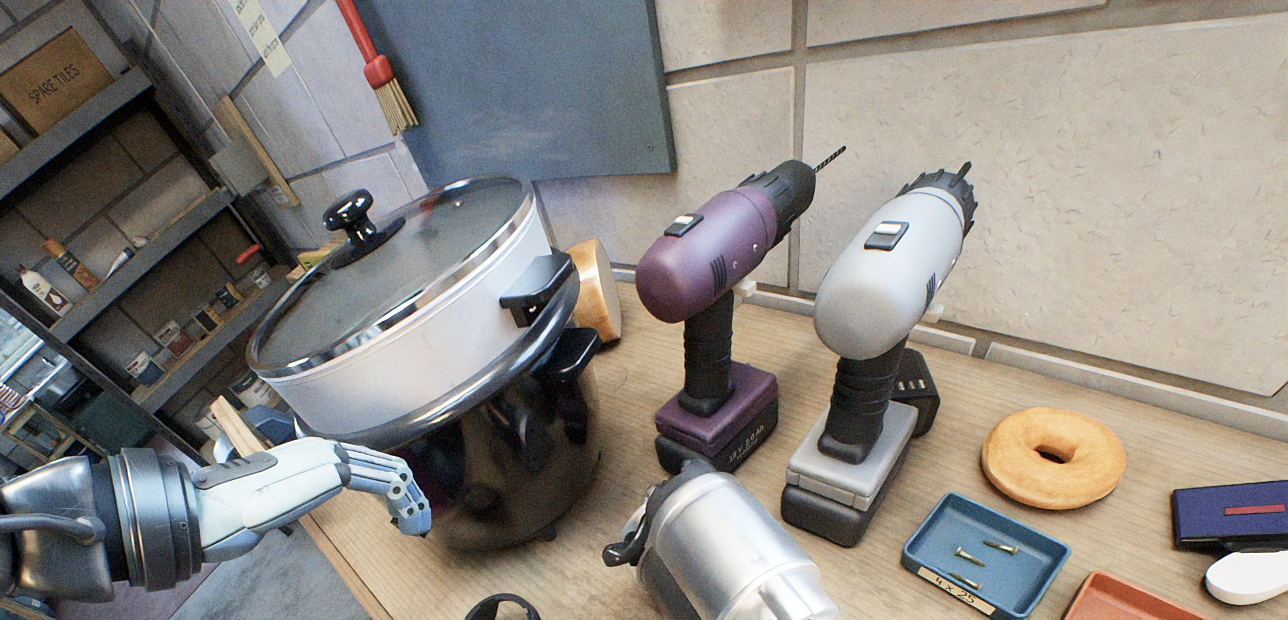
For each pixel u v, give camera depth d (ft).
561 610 1.495
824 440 1.125
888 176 1.206
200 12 2.839
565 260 0.933
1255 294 0.835
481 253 0.863
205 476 0.656
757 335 1.787
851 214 1.359
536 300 0.917
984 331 1.337
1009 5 0.803
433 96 2.082
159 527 0.577
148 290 5.528
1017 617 0.962
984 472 1.176
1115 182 0.883
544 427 1.219
